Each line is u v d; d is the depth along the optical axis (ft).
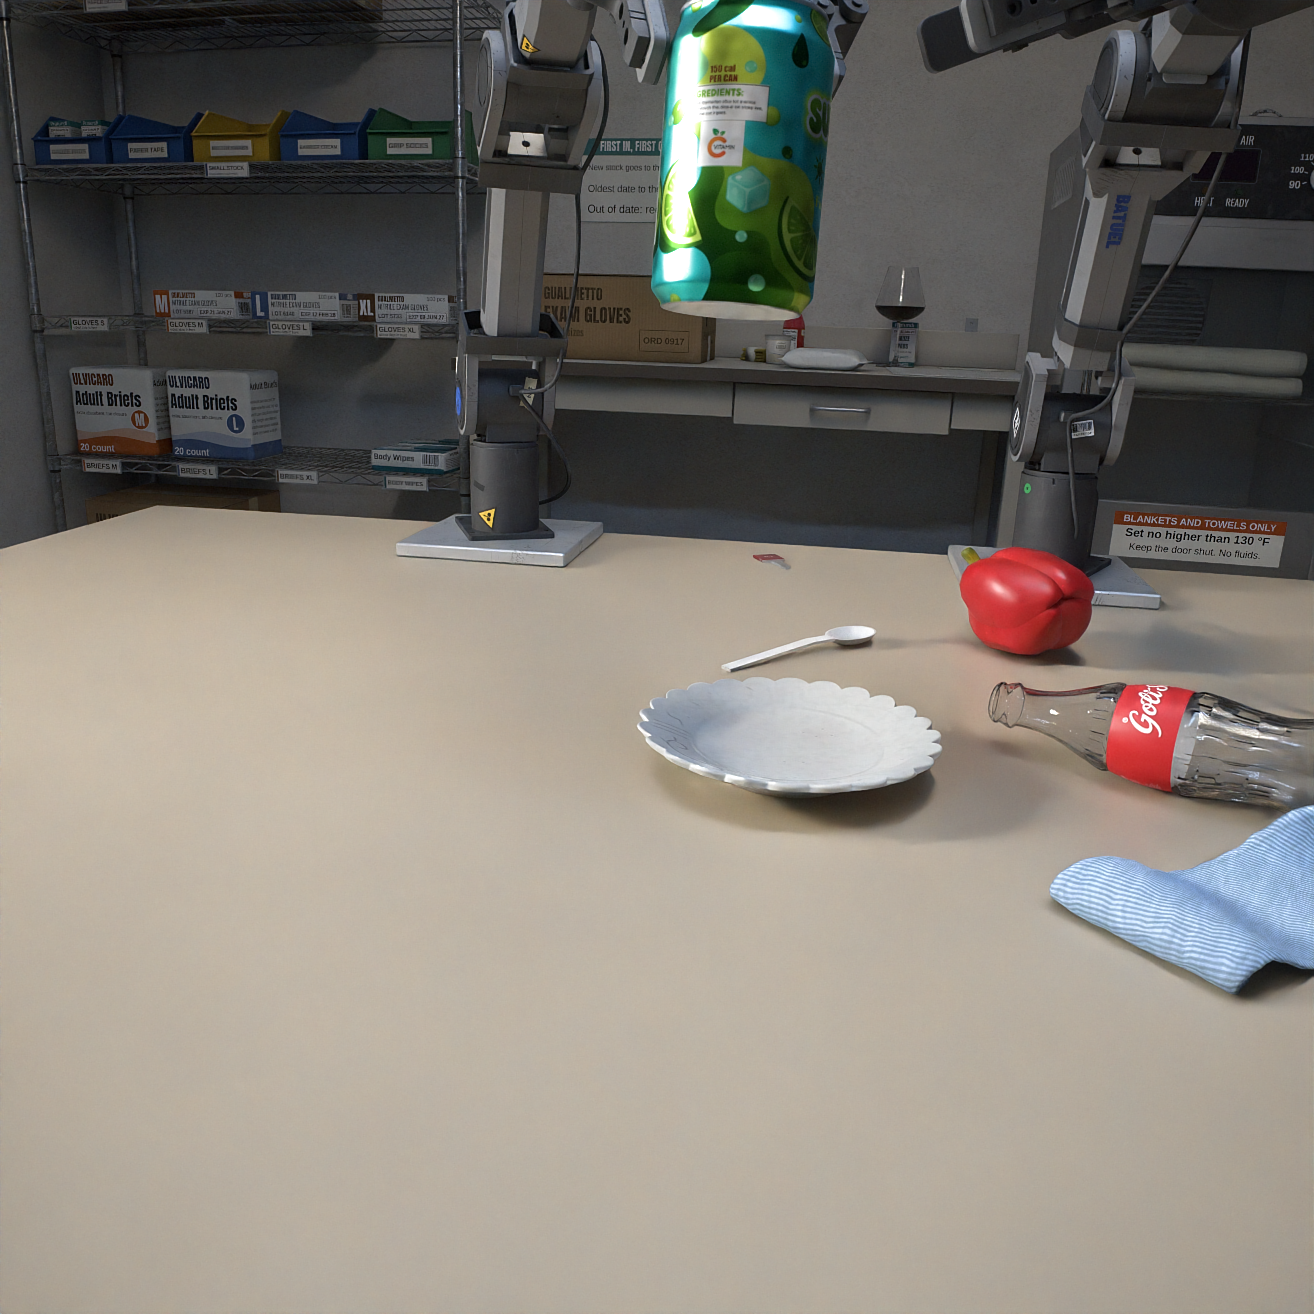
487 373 3.215
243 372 9.261
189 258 10.375
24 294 9.376
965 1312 0.814
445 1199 0.909
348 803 1.632
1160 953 1.269
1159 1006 1.196
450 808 1.627
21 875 1.394
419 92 9.505
